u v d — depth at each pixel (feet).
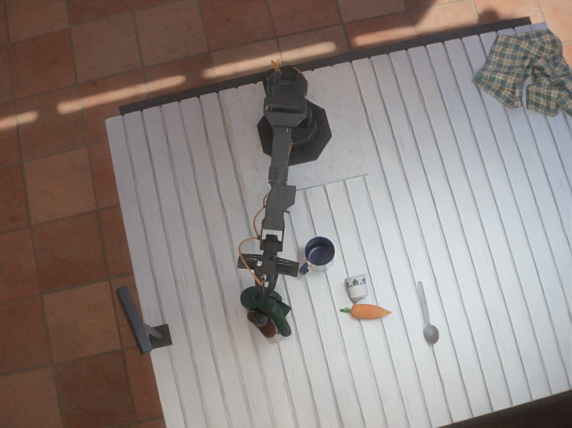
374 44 11.267
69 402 10.139
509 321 7.691
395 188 7.989
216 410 7.499
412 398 7.495
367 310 7.565
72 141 10.998
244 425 7.462
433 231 7.878
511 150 8.065
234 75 11.188
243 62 11.233
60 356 10.287
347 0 11.445
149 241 7.902
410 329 7.653
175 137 8.157
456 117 8.159
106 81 11.207
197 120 8.197
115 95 11.152
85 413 10.104
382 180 8.011
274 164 6.703
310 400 7.509
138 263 7.851
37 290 10.501
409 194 8.013
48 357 10.287
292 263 6.922
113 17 11.457
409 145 8.094
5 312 10.436
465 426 9.990
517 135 8.103
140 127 8.191
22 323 10.399
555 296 7.700
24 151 10.979
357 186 8.000
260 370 7.623
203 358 7.620
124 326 10.371
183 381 7.569
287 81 6.651
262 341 7.650
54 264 10.585
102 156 10.937
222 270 7.821
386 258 7.854
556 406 10.021
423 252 7.830
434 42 8.376
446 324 7.697
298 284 7.776
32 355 10.295
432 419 7.444
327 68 8.258
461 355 7.583
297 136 7.799
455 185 7.986
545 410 10.012
